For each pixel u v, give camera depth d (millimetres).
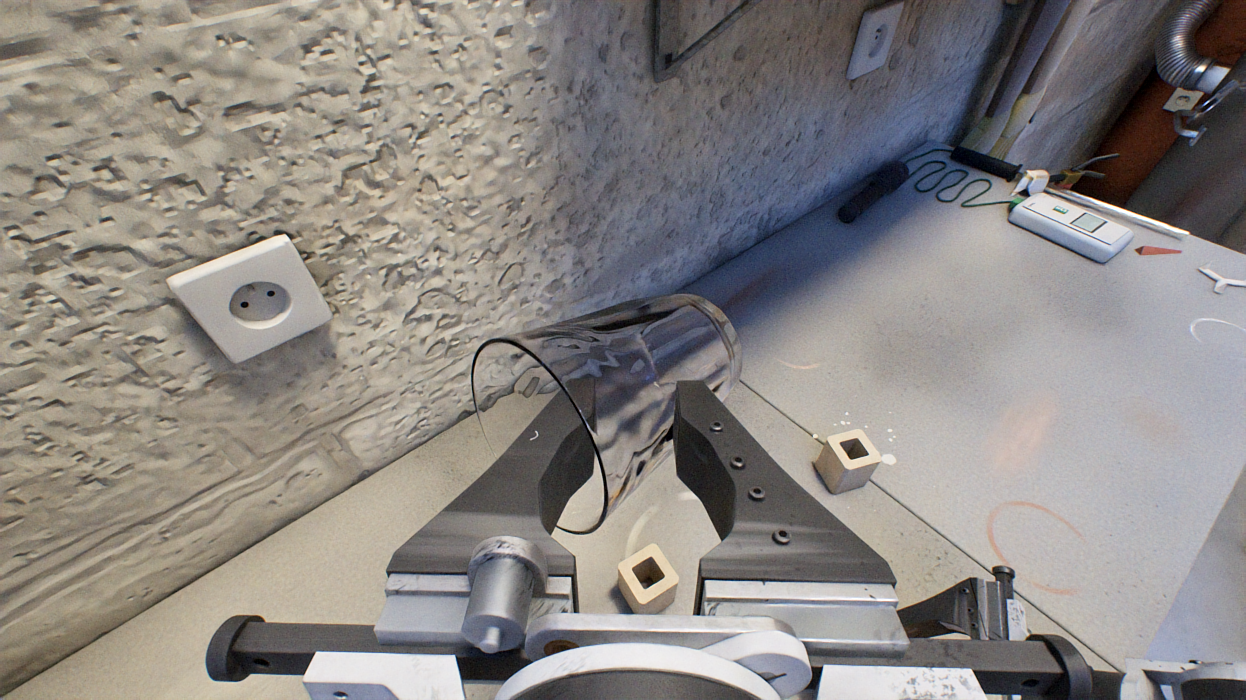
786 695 96
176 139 322
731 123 641
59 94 282
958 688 104
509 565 107
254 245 379
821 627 109
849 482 543
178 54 301
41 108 281
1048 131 1612
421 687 105
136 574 475
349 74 358
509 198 500
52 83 278
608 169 559
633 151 564
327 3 329
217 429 447
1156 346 681
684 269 760
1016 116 1132
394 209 434
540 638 96
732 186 722
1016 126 1157
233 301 392
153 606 501
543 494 146
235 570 521
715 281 787
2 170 285
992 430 605
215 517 495
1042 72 1071
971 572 502
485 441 613
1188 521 529
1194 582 1308
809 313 737
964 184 941
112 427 394
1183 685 269
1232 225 1408
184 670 465
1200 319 711
